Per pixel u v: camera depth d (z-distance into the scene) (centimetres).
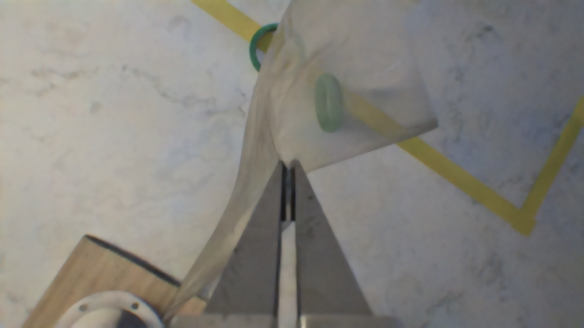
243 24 49.2
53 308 43.5
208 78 48.3
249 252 10.4
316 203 13.2
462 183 55.5
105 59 45.9
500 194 56.8
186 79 47.7
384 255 53.0
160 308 45.9
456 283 55.2
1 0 43.7
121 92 46.2
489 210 56.4
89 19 45.5
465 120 55.6
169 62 47.3
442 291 54.8
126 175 46.3
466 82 55.7
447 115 55.1
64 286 43.8
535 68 58.1
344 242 51.8
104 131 45.8
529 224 57.7
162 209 47.1
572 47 59.5
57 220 44.7
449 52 55.2
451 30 55.2
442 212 54.8
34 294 44.2
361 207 52.3
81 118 45.3
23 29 44.1
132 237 46.4
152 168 46.9
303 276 9.5
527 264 57.6
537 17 58.2
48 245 44.5
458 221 55.3
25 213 44.1
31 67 44.3
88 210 45.4
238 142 49.0
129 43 46.4
